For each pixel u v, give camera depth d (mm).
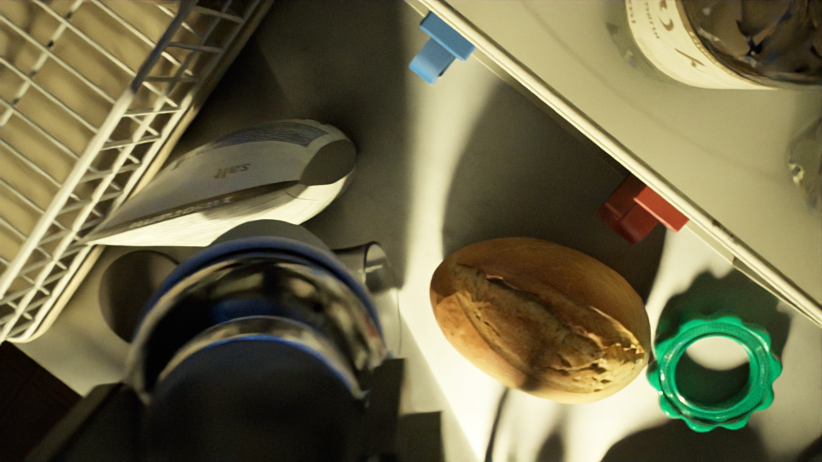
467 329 465
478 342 461
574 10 327
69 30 516
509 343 452
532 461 548
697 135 332
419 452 137
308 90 512
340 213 526
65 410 1473
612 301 452
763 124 329
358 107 511
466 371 539
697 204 314
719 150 333
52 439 141
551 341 446
